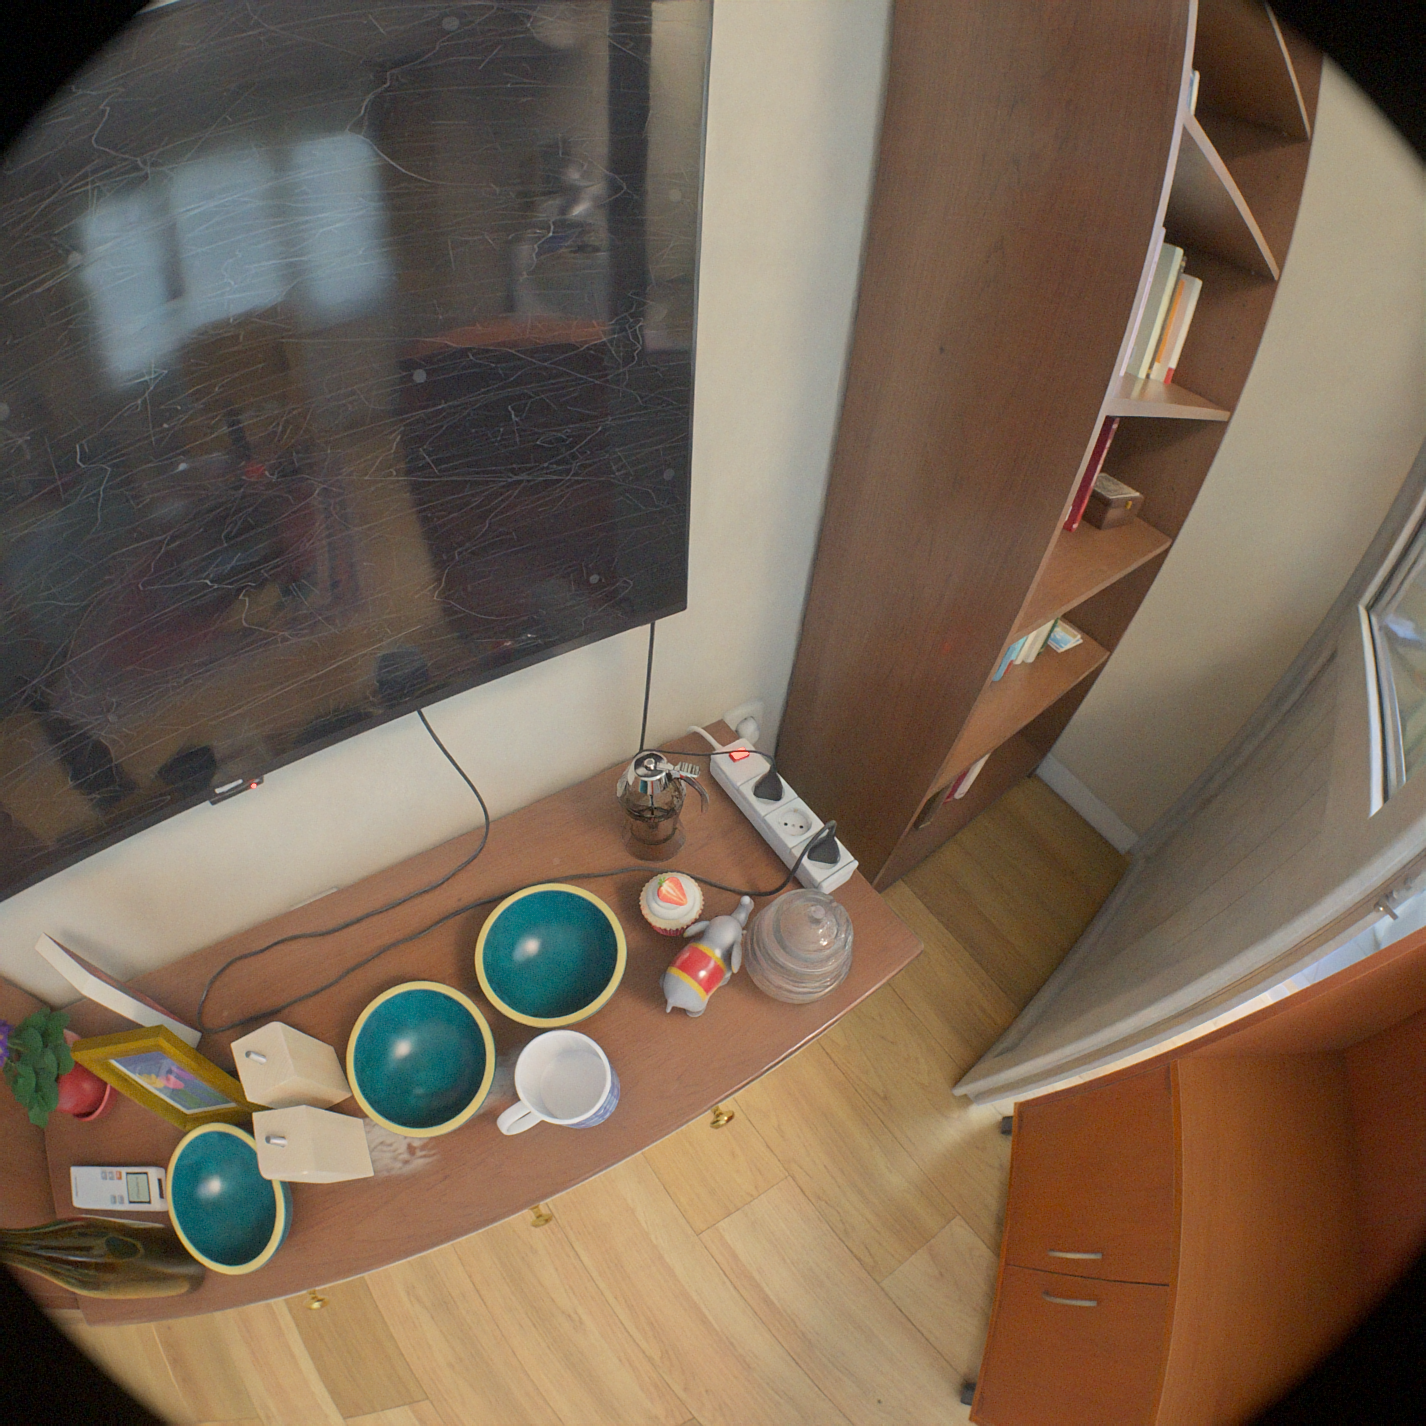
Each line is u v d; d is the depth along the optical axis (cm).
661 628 71.6
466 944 56.6
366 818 62.2
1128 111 20.6
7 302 10.3
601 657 68.9
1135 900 96.2
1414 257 25.1
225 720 35.4
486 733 65.7
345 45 13.2
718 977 49.8
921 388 51.4
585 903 55.5
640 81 22.8
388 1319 50.7
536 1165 41.3
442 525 37.9
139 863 43.9
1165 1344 23.2
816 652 85.7
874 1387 48.1
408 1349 47.4
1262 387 61.4
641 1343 54.7
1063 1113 64.7
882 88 35.3
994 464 48.4
